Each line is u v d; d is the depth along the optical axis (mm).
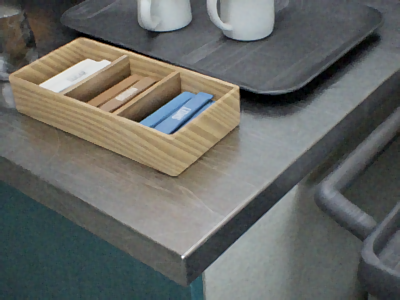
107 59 840
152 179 683
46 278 864
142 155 696
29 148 740
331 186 728
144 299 715
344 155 836
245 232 666
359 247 1017
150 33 964
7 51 844
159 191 666
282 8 1016
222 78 810
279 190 695
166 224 624
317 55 884
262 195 667
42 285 884
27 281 913
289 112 776
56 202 693
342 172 746
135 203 652
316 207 821
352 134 833
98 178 688
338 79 835
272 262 770
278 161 698
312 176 777
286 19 983
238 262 699
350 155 774
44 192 700
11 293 978
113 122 697
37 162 717
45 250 822
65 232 761
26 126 778
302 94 809
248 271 726
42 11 1057
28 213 801
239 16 905
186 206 645
